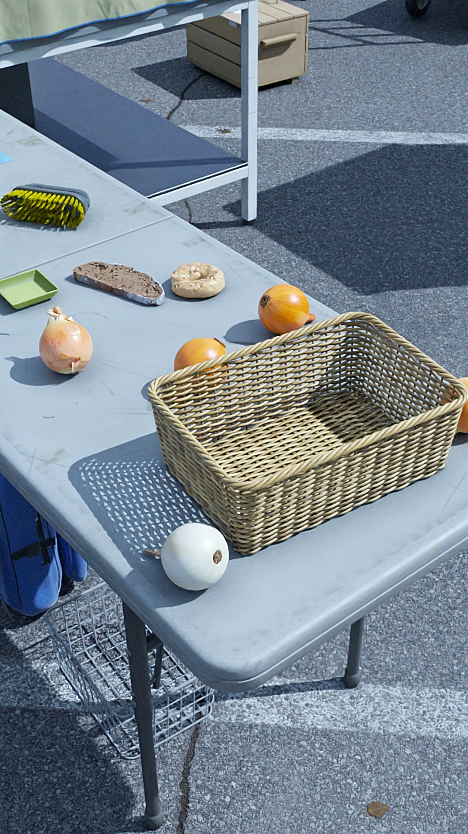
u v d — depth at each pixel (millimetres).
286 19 4339
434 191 3705
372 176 3804
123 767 1874
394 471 1312
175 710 1970
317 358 1593
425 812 1801
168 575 1195
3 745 1911
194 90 4488
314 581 1229
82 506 1334
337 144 4031
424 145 4020
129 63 4757
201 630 1171
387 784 1844
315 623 1182
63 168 2136
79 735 1927
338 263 3303
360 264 3297
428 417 1272
